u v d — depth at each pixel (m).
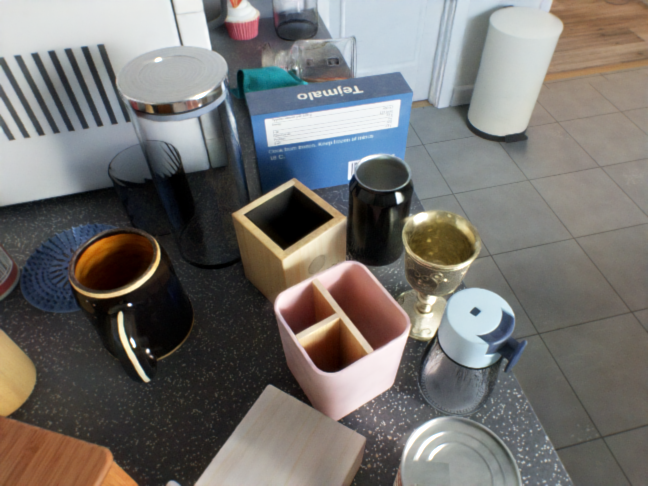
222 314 0.519
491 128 2.137
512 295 1.629
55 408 0.454
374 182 0.541
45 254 0.576
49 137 0.561
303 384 0.439
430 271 0.414
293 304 0.429
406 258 0.435
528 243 1.778
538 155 2.106
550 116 2.293
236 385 0.466
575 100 2.376
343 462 0.369
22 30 0.474
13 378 0.433
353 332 0.387
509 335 0.363
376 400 0.454
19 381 0.441
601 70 2.547
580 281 1.662
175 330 0.476
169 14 0.498
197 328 0.508
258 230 0.460
